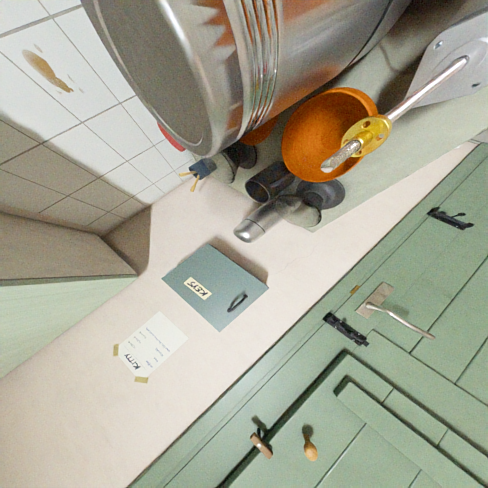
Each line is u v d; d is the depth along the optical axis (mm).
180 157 492
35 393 392
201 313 354
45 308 285
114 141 348
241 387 353
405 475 284
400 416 312
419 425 305
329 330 391
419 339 377
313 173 227
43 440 357
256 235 331
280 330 397
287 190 353
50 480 332
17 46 202
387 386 330
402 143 157
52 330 360
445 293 407
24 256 259
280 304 418
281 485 292
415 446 285
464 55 86
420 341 376
